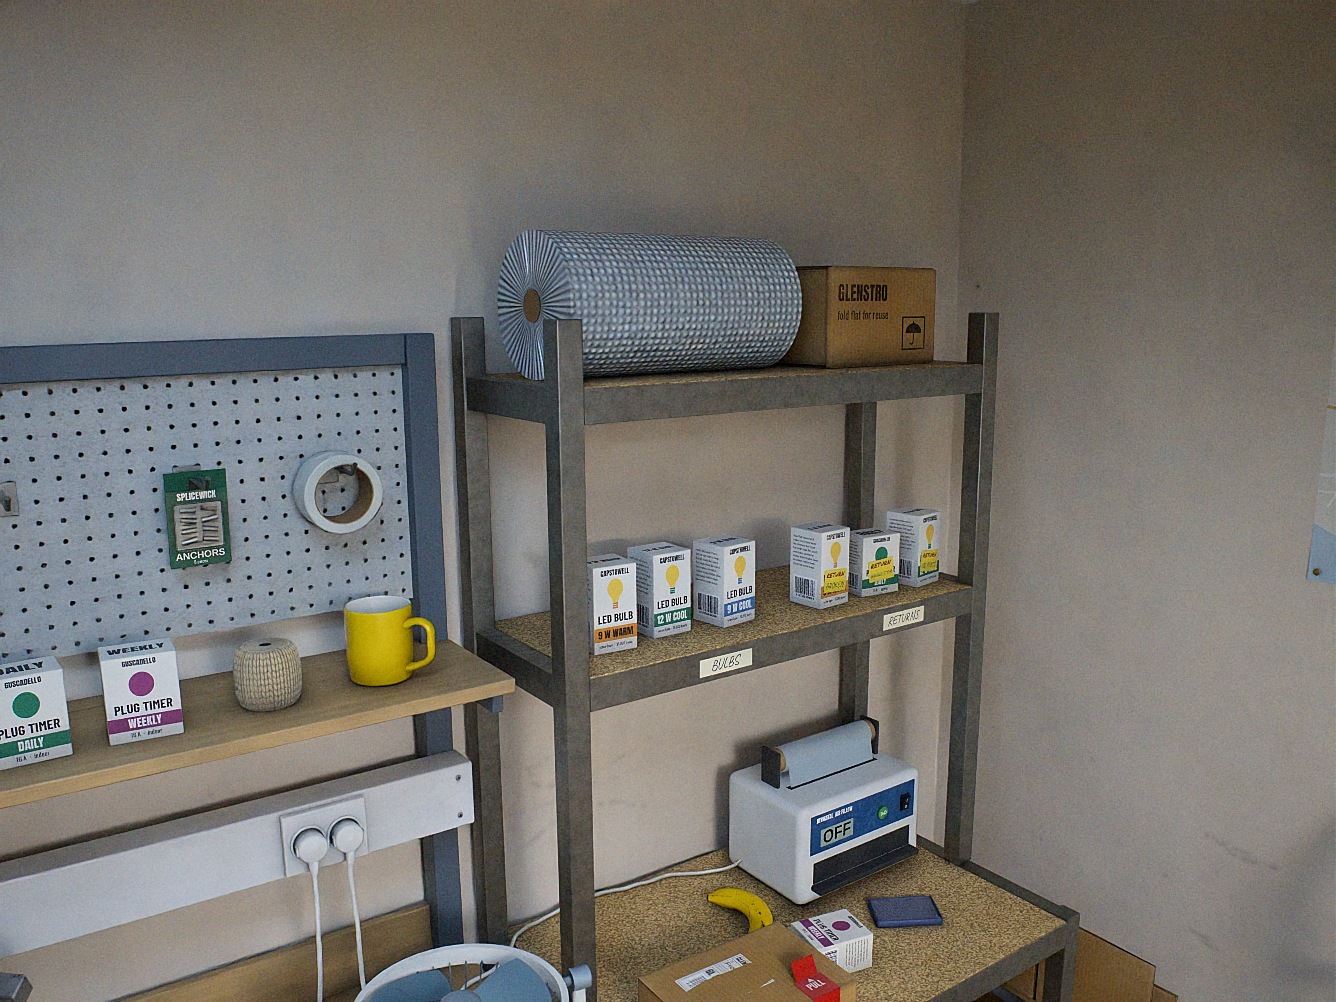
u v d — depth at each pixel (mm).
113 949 1352
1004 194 1984
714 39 1688
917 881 1802
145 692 1143
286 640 1265
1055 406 1947
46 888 1190
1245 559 1690
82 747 1129
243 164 1312
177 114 1260
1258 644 1687
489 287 1528
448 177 1469
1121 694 1899
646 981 1420
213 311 1318
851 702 2028
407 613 1320
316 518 1324
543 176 1552
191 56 1259
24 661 1114
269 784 1444
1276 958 1710
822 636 1572
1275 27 1557
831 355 1577
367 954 1527
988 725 2153
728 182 1744
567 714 1331
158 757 1107
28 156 1177
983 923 1675
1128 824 1913
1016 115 1942
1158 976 1892
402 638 1315
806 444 1927
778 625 1556
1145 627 1847
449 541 1549
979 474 1728
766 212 1799
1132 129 1763
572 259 1317
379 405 1421
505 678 1343
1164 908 1870
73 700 1264
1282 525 1636
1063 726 2007
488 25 1469
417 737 1536
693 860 1879
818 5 1800
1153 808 1869
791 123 1802
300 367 1336
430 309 1482
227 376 1304
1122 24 1753
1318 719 1621
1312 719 1628
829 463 1967
